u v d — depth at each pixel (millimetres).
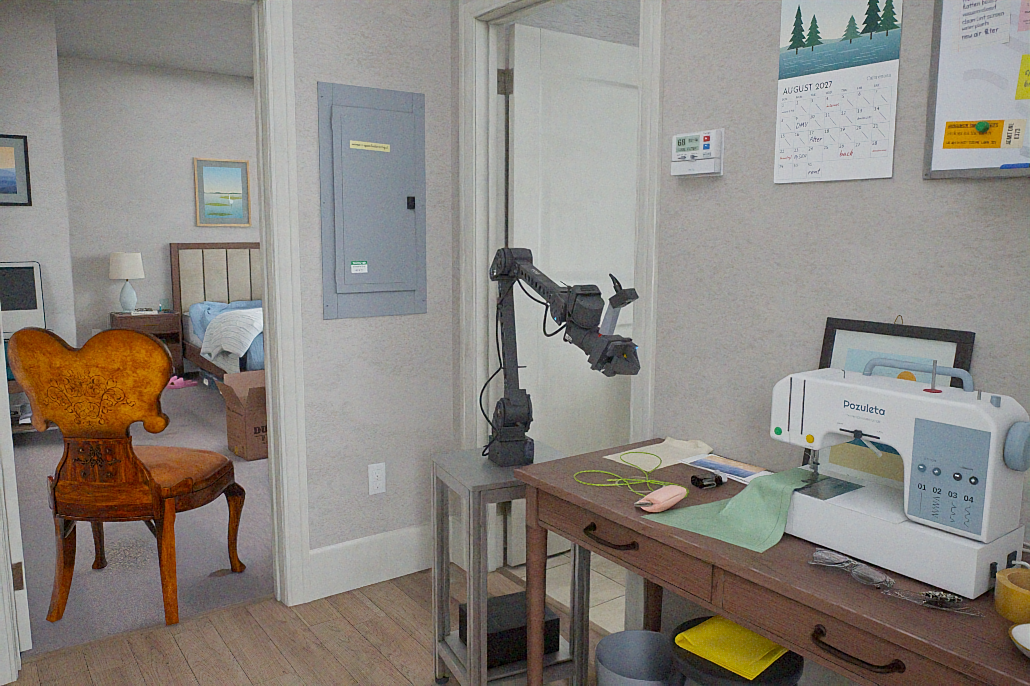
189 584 2884
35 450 4626
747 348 1876
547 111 2875
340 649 2443
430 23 2789
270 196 2529
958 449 1192
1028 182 1355
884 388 1297
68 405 2436
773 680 1494
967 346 1436
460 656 2131
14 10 4745
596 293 1559
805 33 1679
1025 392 1386
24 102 4834
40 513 3593
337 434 2765
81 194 6573
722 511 1488
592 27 3220
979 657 1018
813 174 1691
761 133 1796
